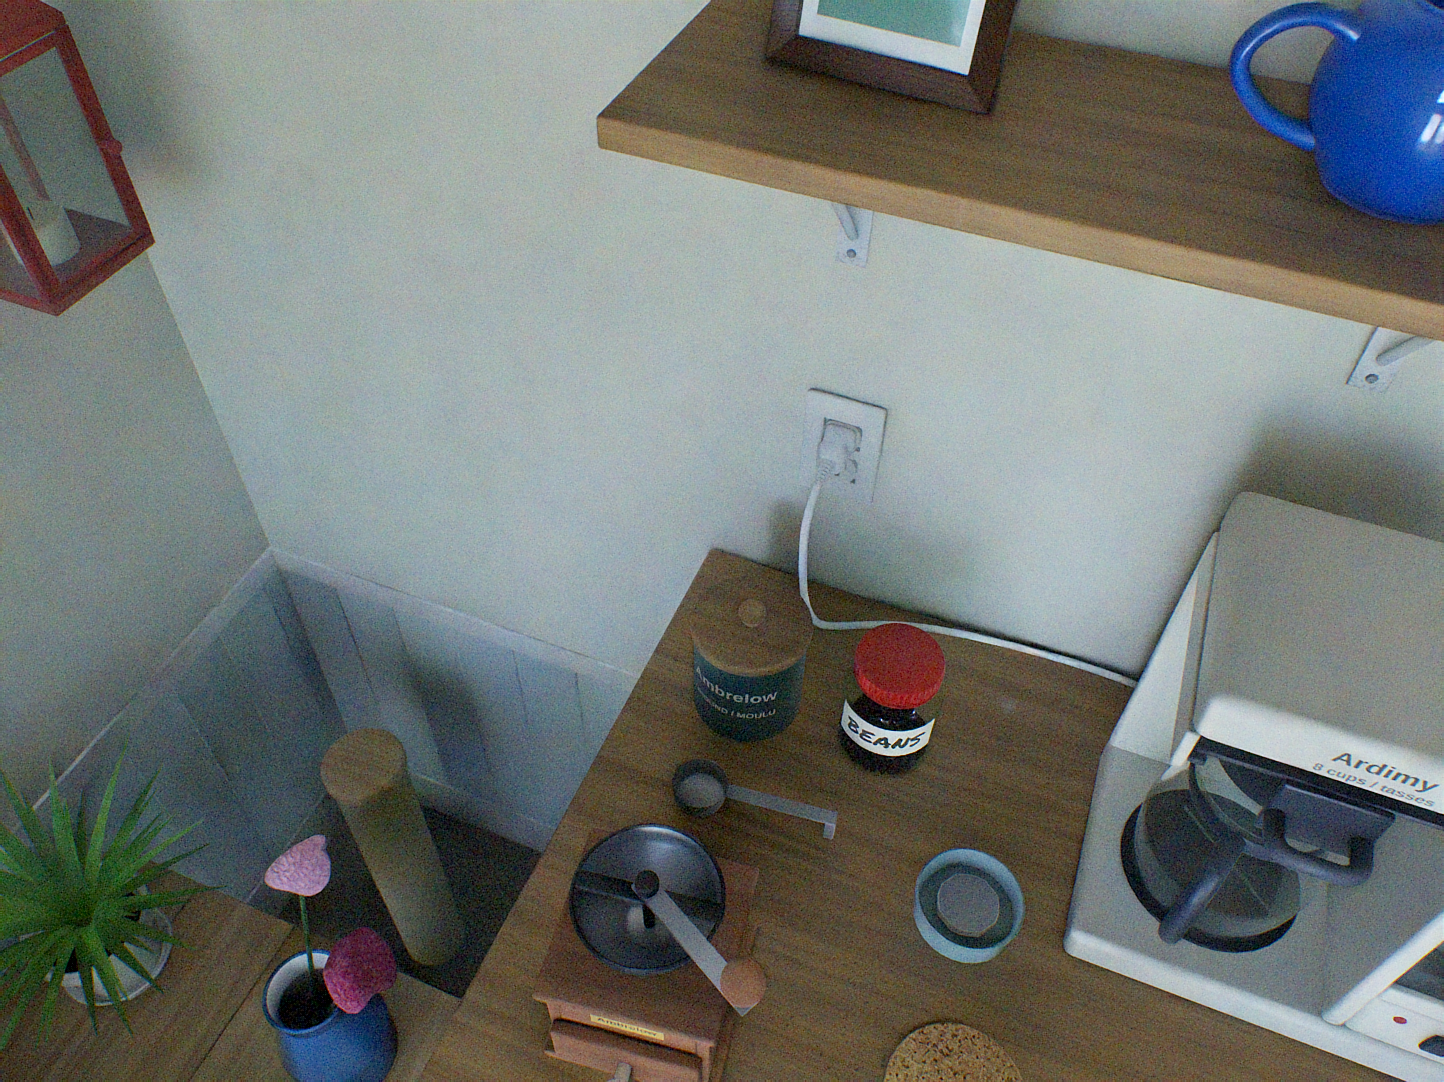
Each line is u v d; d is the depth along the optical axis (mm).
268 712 1609
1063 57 658
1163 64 654
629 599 1272
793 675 940
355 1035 1044
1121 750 946
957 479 961
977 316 841
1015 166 574
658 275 929
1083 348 826
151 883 1257
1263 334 765
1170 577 947
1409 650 641
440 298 1047
